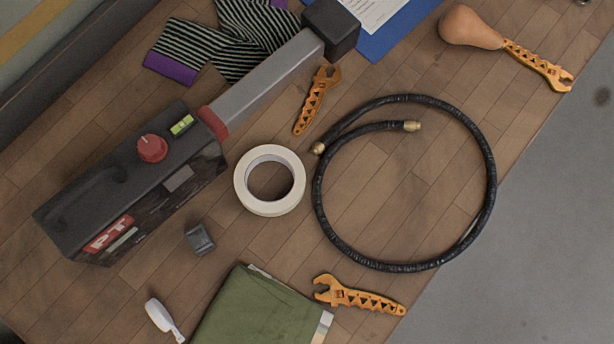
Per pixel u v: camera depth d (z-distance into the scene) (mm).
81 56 829
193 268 781
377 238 803
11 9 688
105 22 824
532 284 1681
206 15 905
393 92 874
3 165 817
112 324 755
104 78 865
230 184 820
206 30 873
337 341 758
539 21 923
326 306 772
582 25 923
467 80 885
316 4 776
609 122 1853
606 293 1680
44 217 602
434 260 782
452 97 875
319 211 797
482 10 925
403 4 920
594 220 1748
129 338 750
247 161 800
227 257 787
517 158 847
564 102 1870
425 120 862
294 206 805
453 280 1677
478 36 862
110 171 622
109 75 867
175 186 716
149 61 870
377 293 779
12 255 778
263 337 740
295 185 792
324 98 867
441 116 864
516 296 1669
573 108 1864
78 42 802
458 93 877
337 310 770
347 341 758
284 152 806
